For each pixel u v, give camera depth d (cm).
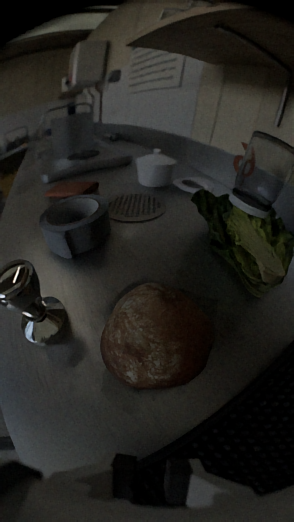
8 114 83.8
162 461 12.0
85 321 19.4
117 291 22.1
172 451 12.3
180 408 15.7
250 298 24.0
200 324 14.9
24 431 11.6
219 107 33.2
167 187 40.6
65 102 120.4
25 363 15.6
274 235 29.1
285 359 18.8
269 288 23.3
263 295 24.6
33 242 25.7
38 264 23.2
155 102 48.6
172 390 16.6
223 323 21.4
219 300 23.1
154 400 15.8
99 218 23.4
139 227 29.7
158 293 15.2
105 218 24.9
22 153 144.3
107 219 25.8
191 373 14.3
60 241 21.7
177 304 15.5
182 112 43.4
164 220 31.7
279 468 11.7
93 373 16.5
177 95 39.5
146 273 24.2
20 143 117.9
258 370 18.5
